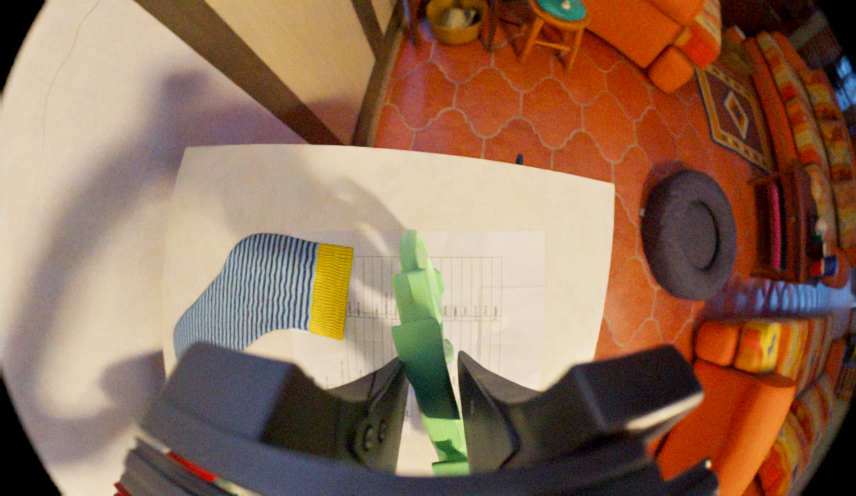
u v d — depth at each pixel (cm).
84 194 12.7
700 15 53.6
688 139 94.6
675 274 77.2
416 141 105.2
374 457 5.6
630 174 96.4
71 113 8.1
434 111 105.8
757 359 43.8
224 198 22.5
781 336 39.6
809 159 45.7
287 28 45.4
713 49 53.6
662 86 90.0
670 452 69.0
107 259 16.9
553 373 18.6
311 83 62.2
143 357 21.3
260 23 37.2
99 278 15.5
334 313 20.2
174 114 24.0
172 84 21.9
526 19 95.2
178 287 22.3
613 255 94.4
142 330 22.0
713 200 77.4
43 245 6.9
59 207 9.2
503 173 20.4
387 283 20.3
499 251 19.8
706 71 95.2
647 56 86.0
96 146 13.2
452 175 20.7
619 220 95.3
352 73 83.3
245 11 32.0
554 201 19.8
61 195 9.3
